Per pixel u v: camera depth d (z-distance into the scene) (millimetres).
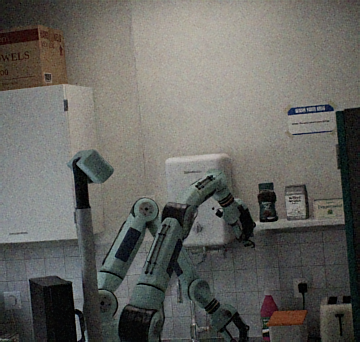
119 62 4116
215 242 3835
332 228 3898
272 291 3966
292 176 3934
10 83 3942
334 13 3858
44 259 4240
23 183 3890
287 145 3934
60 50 4096
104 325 3217
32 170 3877
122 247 3358
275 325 3595
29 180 3882
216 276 4029
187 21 4026
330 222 3697
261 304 3981
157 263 2941
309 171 3914
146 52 4081
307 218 3808
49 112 3845
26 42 3911
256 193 3978
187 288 3390
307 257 3920
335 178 3886
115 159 4140
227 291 4019
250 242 3452
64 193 3843
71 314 2917
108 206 4158
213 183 3301
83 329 3886
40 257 4244
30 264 4259
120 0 4102
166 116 4069
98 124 4154
